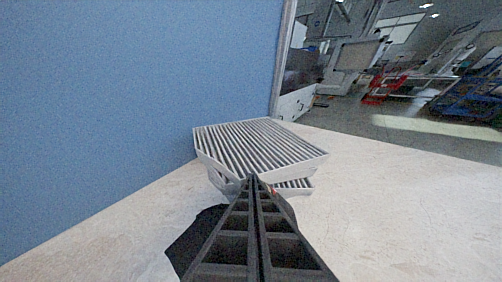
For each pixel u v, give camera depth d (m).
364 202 0.244
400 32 6.932
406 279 0.156
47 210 0.185
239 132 0.264
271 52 0.418
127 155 0.232
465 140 1.716
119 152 0.221
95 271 0.169
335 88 2.231
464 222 0.210
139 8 0.164
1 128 0.131
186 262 0.173
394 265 0.167
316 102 3.655
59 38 0.133
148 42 0.185
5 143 0.137
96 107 0.176
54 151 0.165
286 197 0.246
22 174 0.154
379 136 1.868
